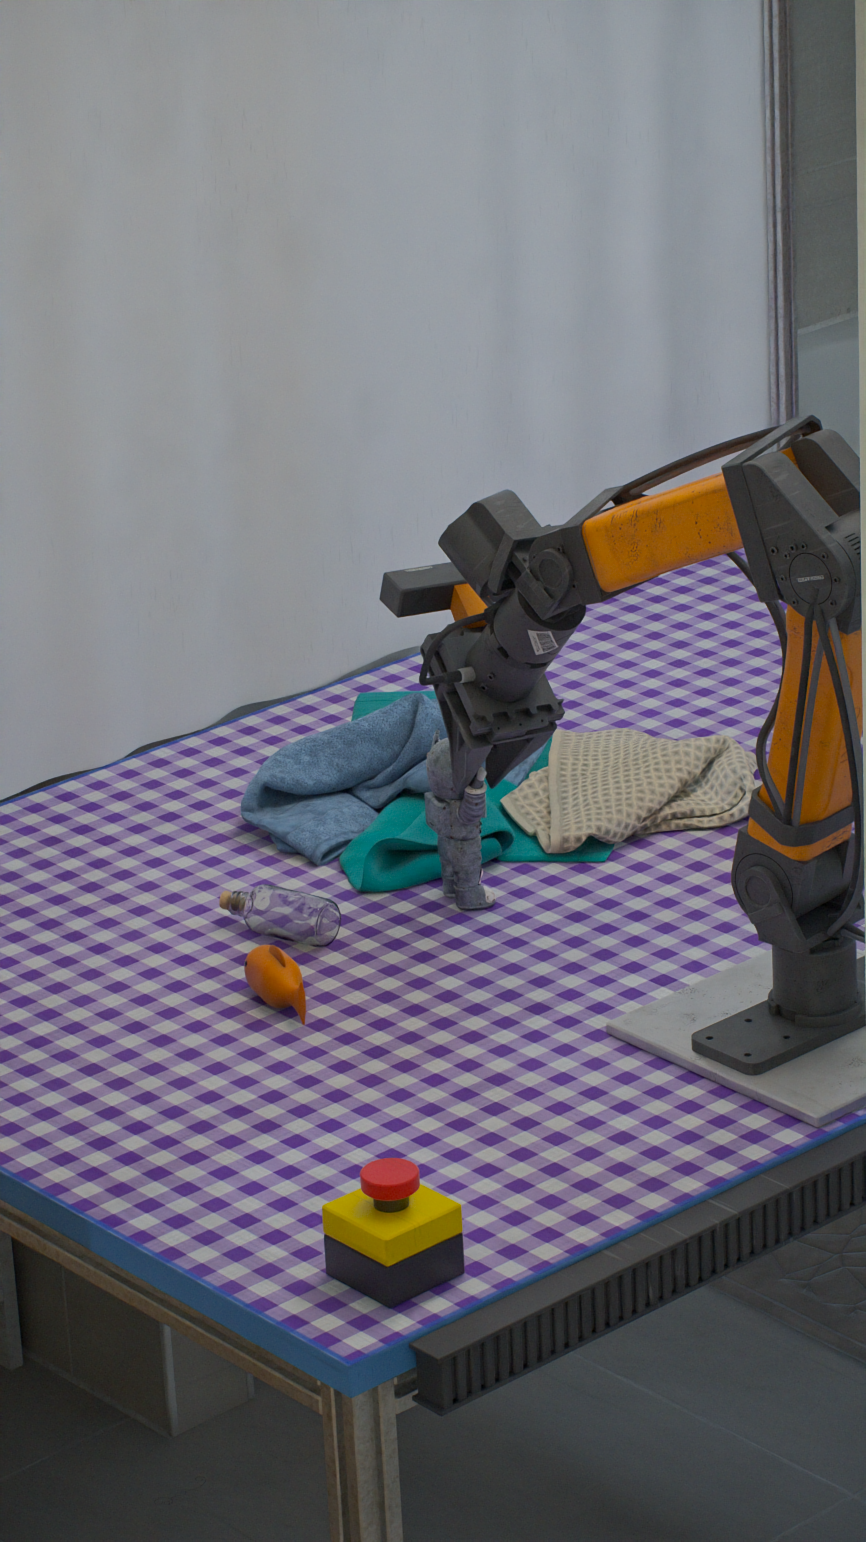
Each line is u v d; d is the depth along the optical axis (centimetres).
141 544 382.4
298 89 379.5
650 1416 426.2
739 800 367.3
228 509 388.8
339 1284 299.2
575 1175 311.9
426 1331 293.2
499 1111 321.4
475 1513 411.9
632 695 394.1
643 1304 302.4
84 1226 309.8
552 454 412.4
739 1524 408.1
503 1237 304.1
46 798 378.8
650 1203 307.6
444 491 404.5
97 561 378.4
